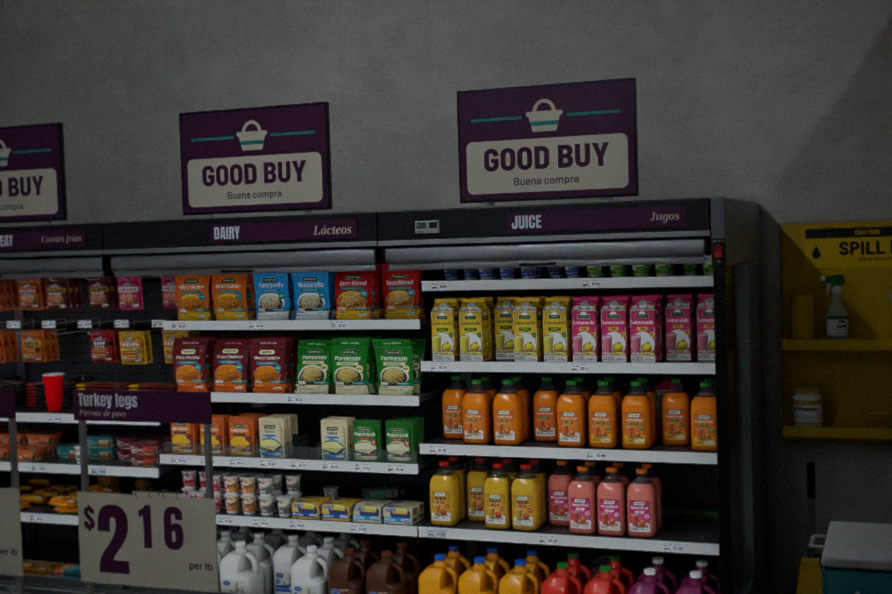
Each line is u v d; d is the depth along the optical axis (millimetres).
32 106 6178
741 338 4435
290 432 5035
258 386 5045
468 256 4282
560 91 4274
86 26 6036
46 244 4906
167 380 5823
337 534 5541
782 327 4920
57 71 6112
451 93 5372
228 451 5047
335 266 4486
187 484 5221
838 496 4876
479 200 4402
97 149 6051
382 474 5445
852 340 4622
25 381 5743
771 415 4953
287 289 5034
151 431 5871
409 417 4906
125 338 5475
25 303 5725
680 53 5007
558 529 4617
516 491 4601
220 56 5776
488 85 5309
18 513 3424
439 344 4765
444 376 5314
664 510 4876
